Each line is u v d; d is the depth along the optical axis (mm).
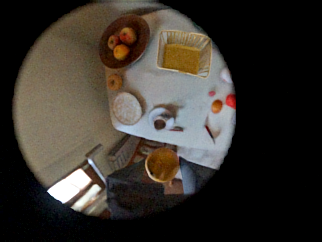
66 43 279
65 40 264
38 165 189
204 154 690
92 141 586
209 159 625
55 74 289
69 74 364
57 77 303
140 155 518
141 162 94
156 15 149
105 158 751
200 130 212
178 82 225
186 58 174
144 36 205
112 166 741
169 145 1059
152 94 300
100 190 808
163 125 285
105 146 741
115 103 414
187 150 878
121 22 198
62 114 362
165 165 82
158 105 299
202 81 168
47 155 257
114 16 199
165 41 191
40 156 217
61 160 333
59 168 307
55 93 311
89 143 557
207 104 177
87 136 539
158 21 161
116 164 750
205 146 203
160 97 284
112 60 322
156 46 218
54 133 316
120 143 931
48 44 191
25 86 158
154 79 274
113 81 372
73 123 432
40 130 243
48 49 205
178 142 286
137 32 215
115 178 52
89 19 188
